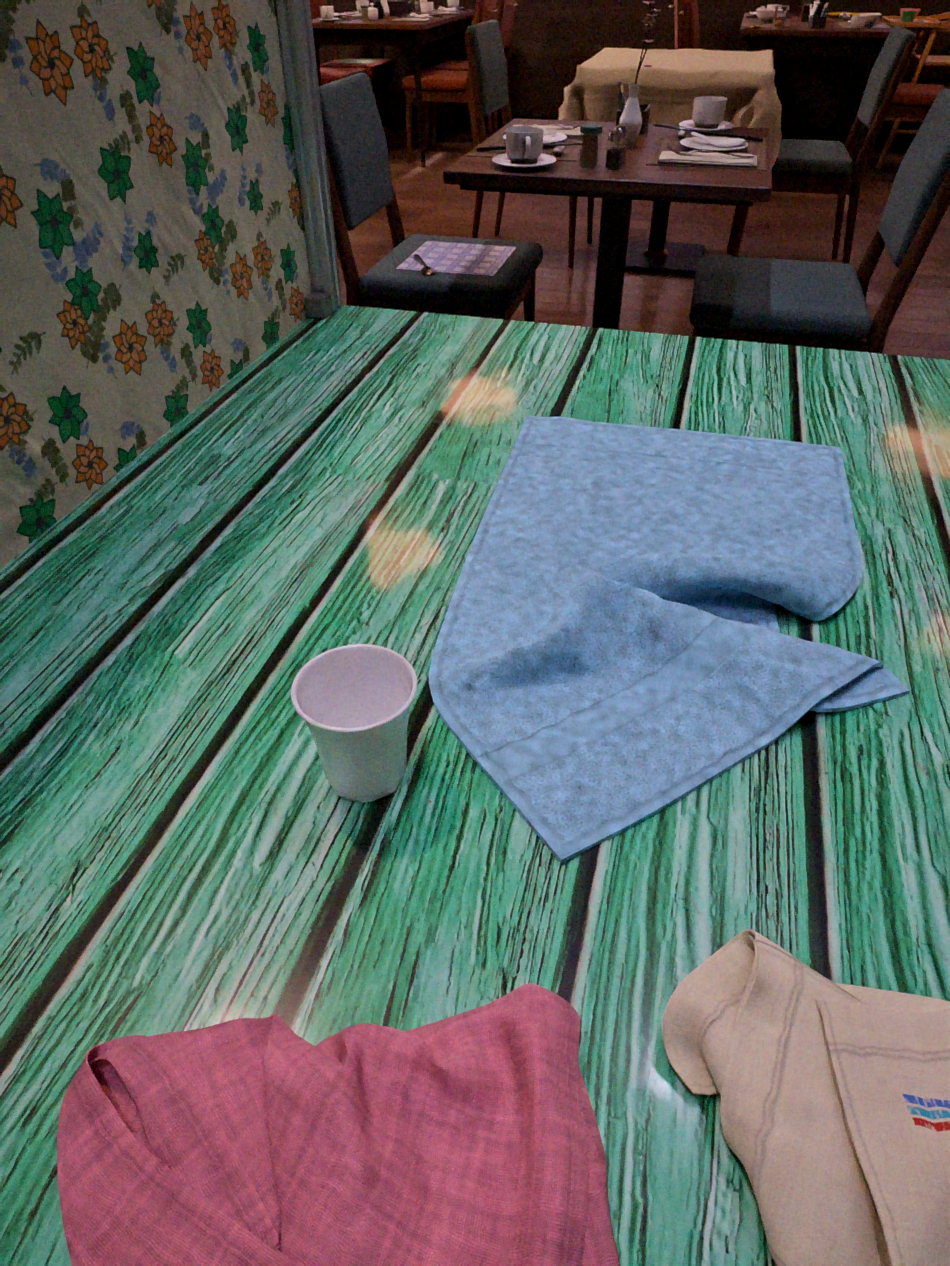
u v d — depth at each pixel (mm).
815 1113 337
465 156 1939
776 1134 330
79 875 457
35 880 455
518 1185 335
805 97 5701
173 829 480
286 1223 323
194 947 424
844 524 717
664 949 422
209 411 904
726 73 3034
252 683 574
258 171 953
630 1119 362
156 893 448
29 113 633
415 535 715
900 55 3030
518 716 543
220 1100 358
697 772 506
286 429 870
